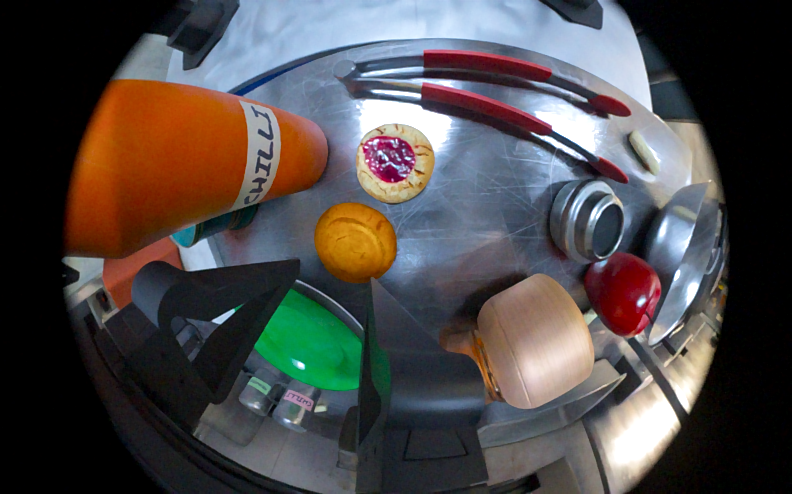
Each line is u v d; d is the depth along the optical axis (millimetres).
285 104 111
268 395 239
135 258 102
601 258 89
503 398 93
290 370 218
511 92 91
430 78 97
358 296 178
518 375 81
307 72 99
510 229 135
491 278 154
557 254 136
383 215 139
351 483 191
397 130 104
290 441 319
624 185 94
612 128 76
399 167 116
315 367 219
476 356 112
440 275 159
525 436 250
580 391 159
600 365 179
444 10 103
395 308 67
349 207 133
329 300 162
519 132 104
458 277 158
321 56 154
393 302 72
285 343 206
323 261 150
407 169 116
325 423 372
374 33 129
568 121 89
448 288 163
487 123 106
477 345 115
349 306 185
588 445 159
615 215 82
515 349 87
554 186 114
